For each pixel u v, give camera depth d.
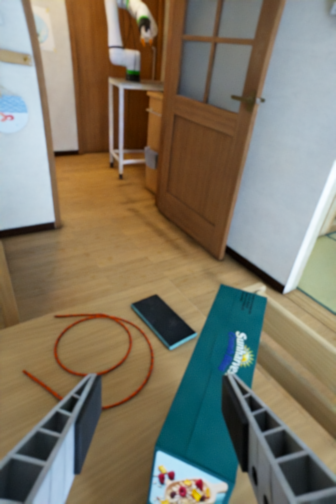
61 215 2.725
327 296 2.135
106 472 0.471
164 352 0.660
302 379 0.680
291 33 1.687
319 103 1.633
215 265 2.319
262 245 2.160
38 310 1.767
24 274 2.015
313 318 1.942
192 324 0.735
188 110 2.290
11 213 2.289
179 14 2.168
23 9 1.817
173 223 2.817
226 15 1.857
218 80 2.002
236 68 1.862
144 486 0.462
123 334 0.690
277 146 1.887
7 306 0.763
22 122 2.012
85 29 3.591
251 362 0.283
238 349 0.293
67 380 0.586
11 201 2.247
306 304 2.041
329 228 2.913
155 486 0.245
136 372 0.614
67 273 2.066
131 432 0.520
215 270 2.265
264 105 1.898
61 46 3.504
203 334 0.304
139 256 2.317
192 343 0.688
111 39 3.011
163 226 2.750
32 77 1.956
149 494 0.254
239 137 1.929
